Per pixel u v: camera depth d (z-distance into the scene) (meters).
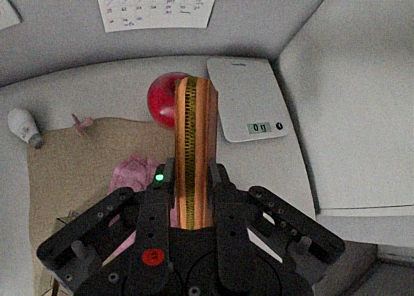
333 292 1.226
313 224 0.070
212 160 0.133
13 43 0.208
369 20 0.194
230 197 0.091
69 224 0.065
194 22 0.316
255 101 0.398
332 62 0.304
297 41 0.382
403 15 0.137
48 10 0.190
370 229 0.669
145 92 0.364
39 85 0.311
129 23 0.281
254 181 0.366
